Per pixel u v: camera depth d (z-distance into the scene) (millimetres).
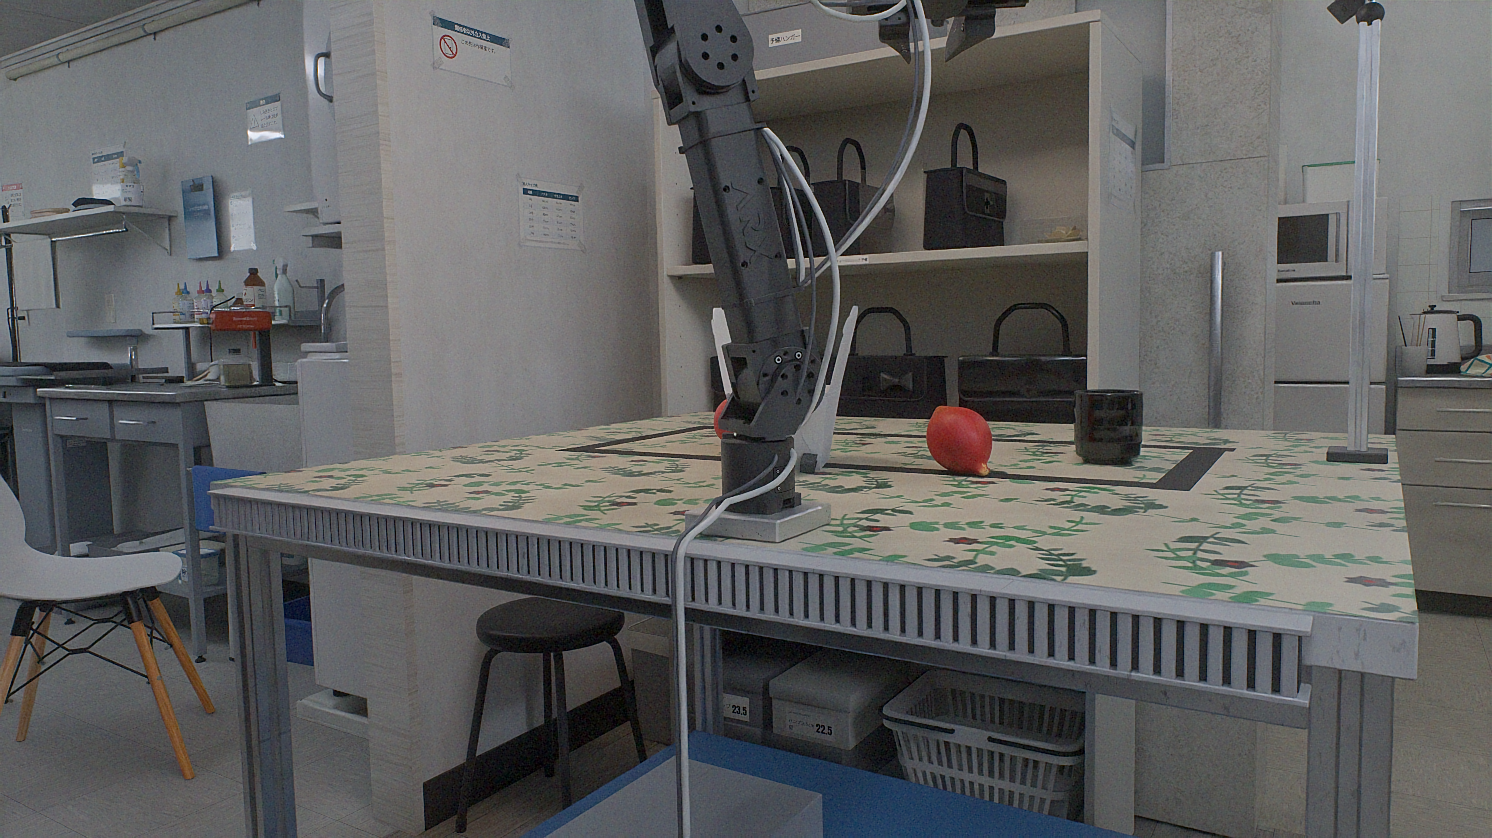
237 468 3079
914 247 2173
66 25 4292
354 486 1113
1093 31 1626
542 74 2340
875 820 1632
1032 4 2060
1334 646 564
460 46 2128
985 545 752
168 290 4156
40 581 2476
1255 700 597
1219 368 1874
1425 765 2303
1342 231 3482
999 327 1913
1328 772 580
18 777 2397
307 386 2644
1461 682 2815
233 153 3832
